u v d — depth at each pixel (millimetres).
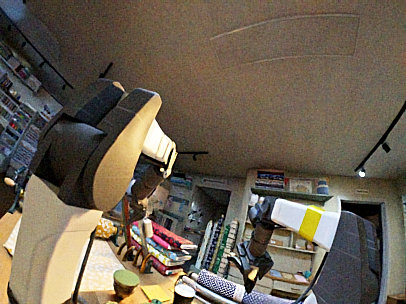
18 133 1059
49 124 62
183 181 3641
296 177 2067
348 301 55
